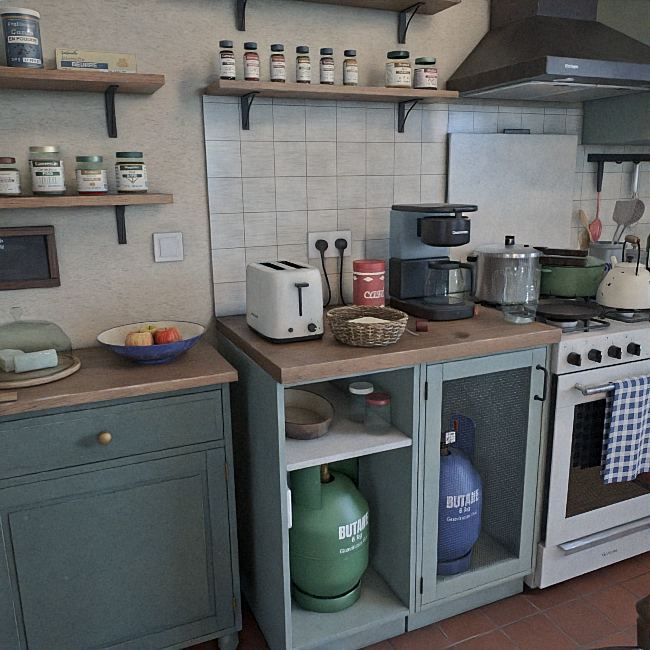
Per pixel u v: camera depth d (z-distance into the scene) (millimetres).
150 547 1599
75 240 1756
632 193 2586
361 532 1740
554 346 1791
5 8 1459
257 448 1675
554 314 1858
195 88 1803
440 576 1927
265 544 1706
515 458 1970
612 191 2538
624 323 1975
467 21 2117
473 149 2188
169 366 1620
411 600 1776
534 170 2317
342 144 2016
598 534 2002
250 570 1898
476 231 2266
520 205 2324
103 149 1737
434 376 1644
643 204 2401
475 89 1986
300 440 1662
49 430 1433
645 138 2158
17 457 1417
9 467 1414
